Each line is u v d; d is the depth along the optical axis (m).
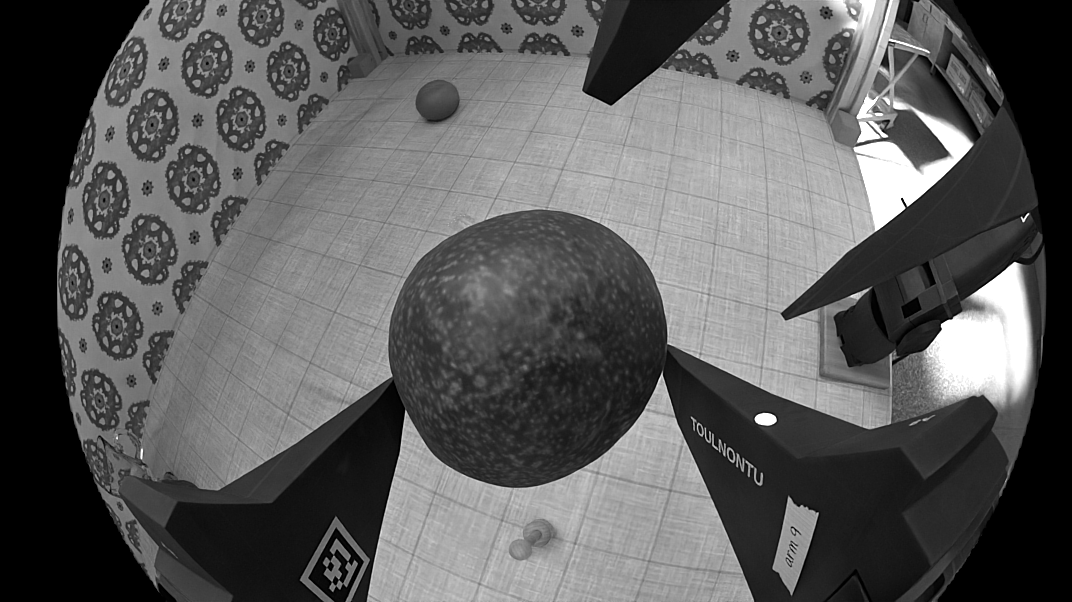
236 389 0.339
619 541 0.257
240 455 0.302
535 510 0.275
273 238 0.441
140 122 0.244
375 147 0.501
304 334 0.366
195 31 0.268
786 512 0.050
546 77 0.543
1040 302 0.773
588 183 0.427
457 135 0.491
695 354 0.324
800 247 0.366
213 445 0.307
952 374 0.873
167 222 0.346
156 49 0.211
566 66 0.556
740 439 0.066
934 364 0.911
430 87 0.475
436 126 0.507
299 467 0.060
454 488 0.287
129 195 0.264
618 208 0.407
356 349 0.353
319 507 0.061
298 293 0.392
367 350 0.352
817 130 0.457
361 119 0.545
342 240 0.422
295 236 0.436
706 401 0.078
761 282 0.351
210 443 0.308
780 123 0.465
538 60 0.573
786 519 0.050
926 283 0.181
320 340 0.361
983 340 0.890
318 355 0.353
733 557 0.238
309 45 0.495
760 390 0.071
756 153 0.436
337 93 0.605
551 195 0.423
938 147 1.448
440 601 0.239
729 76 0.506
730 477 0.070
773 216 0.387
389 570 0.252
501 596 0.241
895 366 0.942
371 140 0.511
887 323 0.212
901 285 0.197
